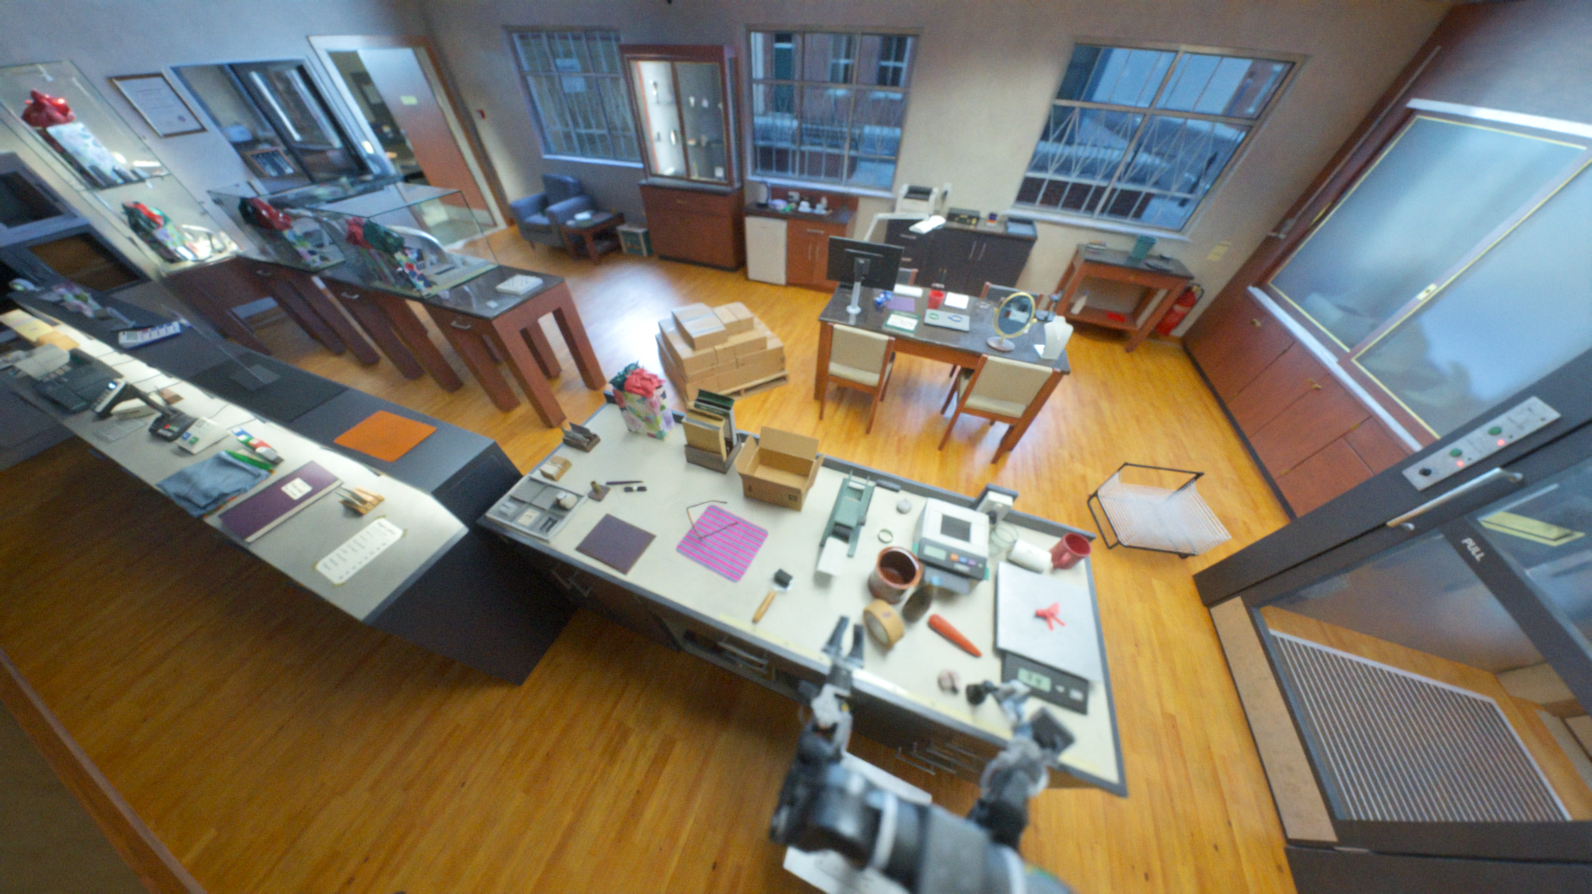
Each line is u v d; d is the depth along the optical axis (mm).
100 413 1573
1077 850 1363
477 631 1391
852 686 958
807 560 1184
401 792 1425
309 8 3450
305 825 1344
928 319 2530
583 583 1388
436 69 4475
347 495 1315
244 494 1339
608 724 1603
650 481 1380
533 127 4741
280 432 1558
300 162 3718
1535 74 1637
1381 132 2342
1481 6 1901
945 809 1442
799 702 1588
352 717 1581
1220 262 3313
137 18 2665
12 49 2263
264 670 1683
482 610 1388
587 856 1330
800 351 3597
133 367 1855
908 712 1006
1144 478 2620
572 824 1387
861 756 1551
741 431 1490
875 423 2937
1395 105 2285
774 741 1580
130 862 1177
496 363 3363
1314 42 2351
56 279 2099
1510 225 1651
